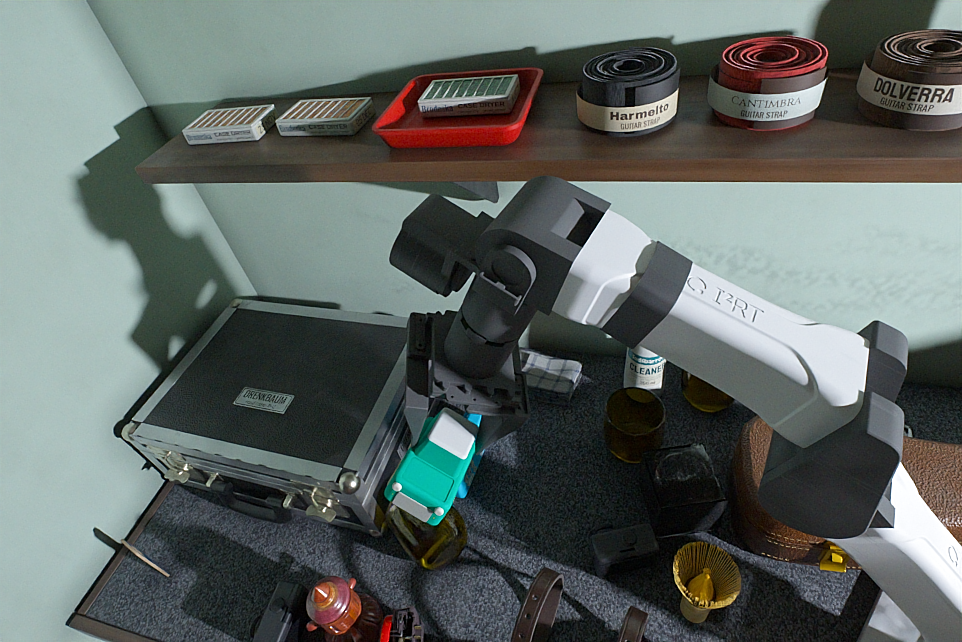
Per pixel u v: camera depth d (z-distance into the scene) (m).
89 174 0.699
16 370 0.632
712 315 0.322
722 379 0.342
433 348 0.486
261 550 0.733
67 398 0.692
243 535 0.754
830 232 0.635
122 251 0.752
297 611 0.631
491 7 0.560
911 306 0.675
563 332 0.877
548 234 0.338
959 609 0.373
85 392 0.714
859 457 0.298
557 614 0.618
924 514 0.370
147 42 0.699
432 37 0.599
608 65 0.487
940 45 0.412
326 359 0.780
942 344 0.702
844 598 0.582
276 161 0.564
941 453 0.575
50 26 0.641
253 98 0.717
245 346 0.829
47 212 0.653
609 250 0.339
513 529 0.699
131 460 0.788
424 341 0.506
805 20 0.496
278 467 0.657
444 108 0.557
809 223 0.634
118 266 0.748
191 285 0.873
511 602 0.635
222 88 0.719
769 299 0.725
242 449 0.686
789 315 0.332
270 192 0.830
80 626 0.696
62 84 0.659
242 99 0.723
